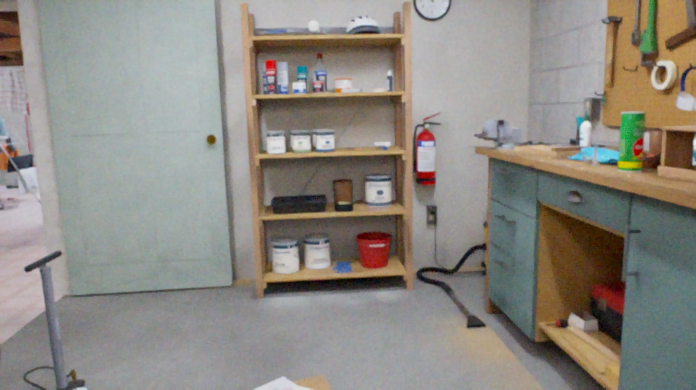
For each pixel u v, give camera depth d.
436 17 3.134
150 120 2.961
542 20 3.060
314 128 3.218
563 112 2.861
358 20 2.860
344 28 3.121
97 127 2.930
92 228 3.019
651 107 2.087
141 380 2.090
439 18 3.138
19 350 2.376
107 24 2.847
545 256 2.088
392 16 3.147
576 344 1.899
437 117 3.275
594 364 1.747
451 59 3.222
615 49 2.314
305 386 2.012
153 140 2.985
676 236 1.259
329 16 3.114
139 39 2.882
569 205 1.785
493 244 2.563
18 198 6.968
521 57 3.259
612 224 1.532
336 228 3.336
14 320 2.730
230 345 2.394
